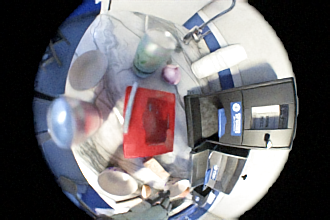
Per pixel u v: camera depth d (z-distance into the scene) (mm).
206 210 247
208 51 320
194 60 328
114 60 167
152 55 112
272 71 83
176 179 193
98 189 93
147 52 108
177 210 215
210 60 225
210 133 279
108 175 122
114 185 114
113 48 163
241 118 157
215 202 222
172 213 194
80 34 475
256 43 101
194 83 305
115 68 169
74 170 382
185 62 294
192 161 247
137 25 200
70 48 431
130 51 190
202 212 238
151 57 117
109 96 161
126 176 145
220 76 315
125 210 101
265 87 85
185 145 259
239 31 142
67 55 429
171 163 226
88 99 133
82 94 124
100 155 132
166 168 216
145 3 192
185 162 256
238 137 161
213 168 217
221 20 184
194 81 307
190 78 296
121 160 157
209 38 301
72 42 418
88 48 121
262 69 125
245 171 166
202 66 263
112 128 159
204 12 232
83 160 101
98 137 138
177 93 257
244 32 123
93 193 330
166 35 108
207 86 355
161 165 209
